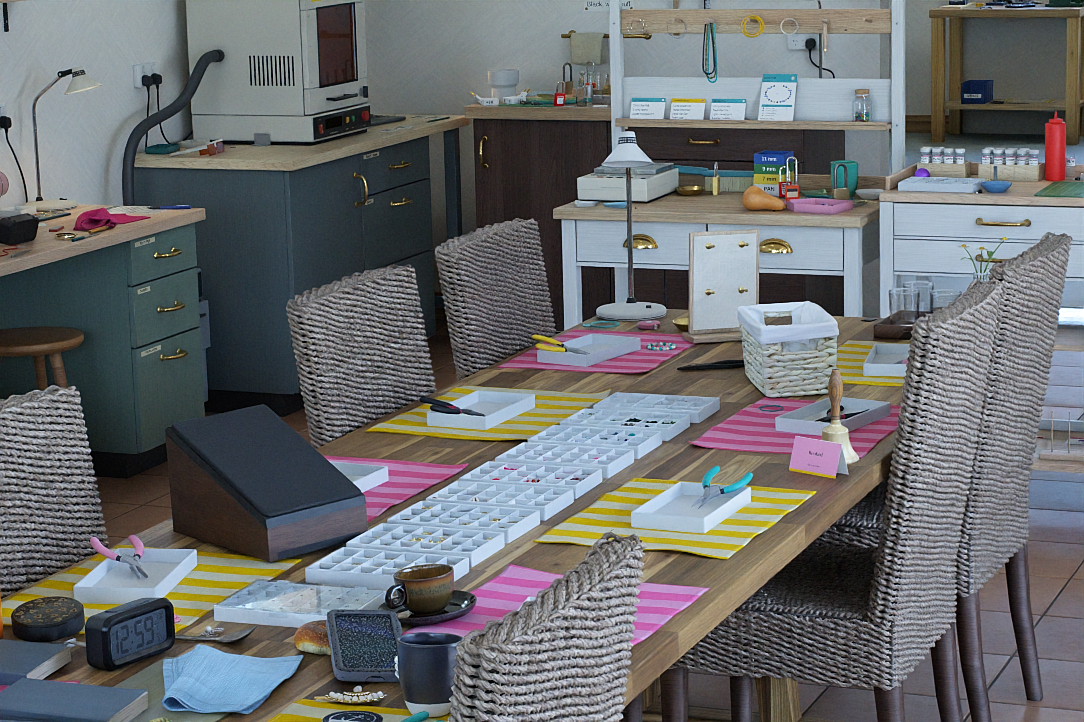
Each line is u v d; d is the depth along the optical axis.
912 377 4.473
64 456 4.054
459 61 10.090
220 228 8.536
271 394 8.592
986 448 5.087
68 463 4.064
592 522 4.160
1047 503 7.215
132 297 7.659
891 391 5.099
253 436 4.140
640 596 3.748
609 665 3.025
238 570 3.942
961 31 16.142
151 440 7.790
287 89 8.752
